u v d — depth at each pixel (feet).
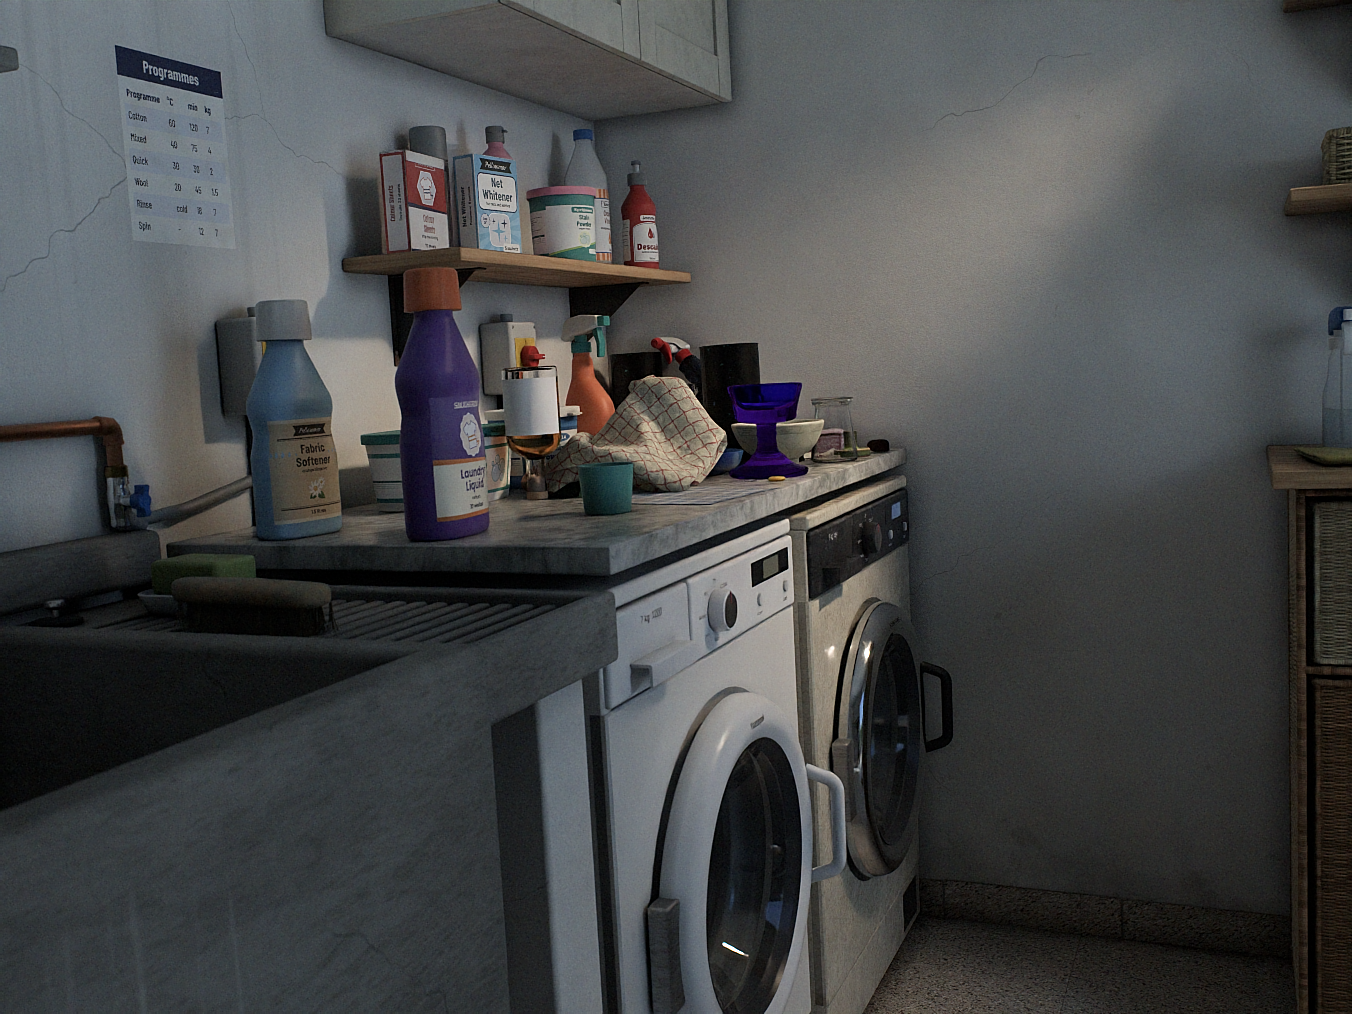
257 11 5.628
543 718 3.984
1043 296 7.551
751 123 8.121
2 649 3.983
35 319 4.579
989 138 7.570
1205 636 7.413
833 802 5.812
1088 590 7.639
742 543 5.509
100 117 4.848
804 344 8.148
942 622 8.003
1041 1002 7.081
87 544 4.584
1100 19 7.264
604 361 8.653
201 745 2.595
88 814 2.263
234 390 5.368
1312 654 6.025
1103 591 7.606
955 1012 7.024
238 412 5.376
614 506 5.120
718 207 8.269
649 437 6.072
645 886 4.607
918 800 7.492
